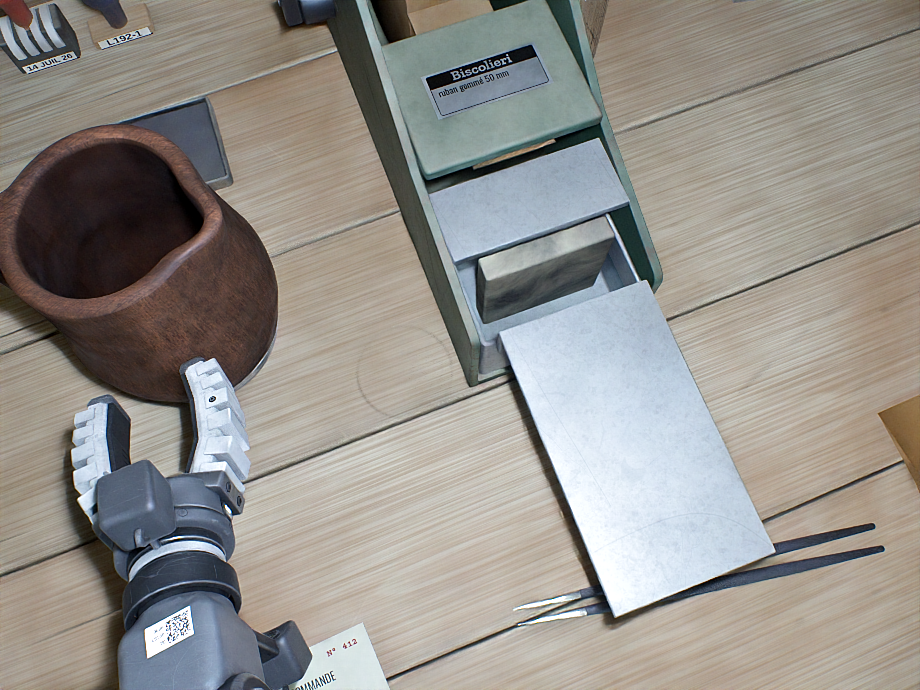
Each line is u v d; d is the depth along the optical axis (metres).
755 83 0.623
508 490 0.528
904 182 0.595
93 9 0.644
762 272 0.574
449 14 0.485
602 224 0.462
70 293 0.471
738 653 0.497
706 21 0.638
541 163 0.467
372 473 0.532
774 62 0.626
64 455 0.536
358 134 0.608
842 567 0.512
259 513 0.524
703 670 0.494
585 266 0.490
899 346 0.557
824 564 0.504
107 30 0.621
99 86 0.622
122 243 0.516
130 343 0.415
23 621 0.504
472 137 0.447
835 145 0.605
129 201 0.478
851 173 0.598
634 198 0.464
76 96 0.620
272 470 0.535
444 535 0.519
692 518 0.412
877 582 0.509
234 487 0.359
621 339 0.441
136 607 0.307
